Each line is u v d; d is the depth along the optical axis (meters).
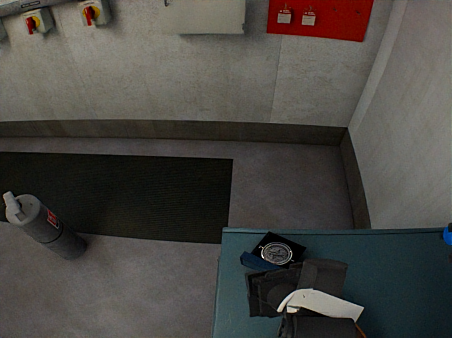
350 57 1.640
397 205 1.368
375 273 0.746
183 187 2.102
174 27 1.395
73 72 1.816
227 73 1.820
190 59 1.734
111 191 2.072
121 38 1.593
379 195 1.587
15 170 2.187
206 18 1.345
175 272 1.708
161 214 1.964
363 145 1.866
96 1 1.268
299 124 2.190
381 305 0.682
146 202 2.022
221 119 2.189
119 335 1.424
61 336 1.375
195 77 1.858
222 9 1.295
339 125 2.169
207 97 2.006
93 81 1.891
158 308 1.554
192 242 1.838
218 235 1.871
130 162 2.244
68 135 2.405
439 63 0.990
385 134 1.549
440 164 1.033
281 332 0.335
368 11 1.333
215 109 2.103
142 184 2.118
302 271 0.389
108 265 1.719
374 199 1.648
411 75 1.233
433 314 0.644
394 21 1.307
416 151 1.223
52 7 1.353
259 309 0.477
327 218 1.951
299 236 0.829
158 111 2.140
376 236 0.822
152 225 1.907
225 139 2.379
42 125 2.295
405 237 0.815
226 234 0.834
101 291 1.603
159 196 2.055
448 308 0.649
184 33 1.428
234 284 0.738
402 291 0.704
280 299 0.421
